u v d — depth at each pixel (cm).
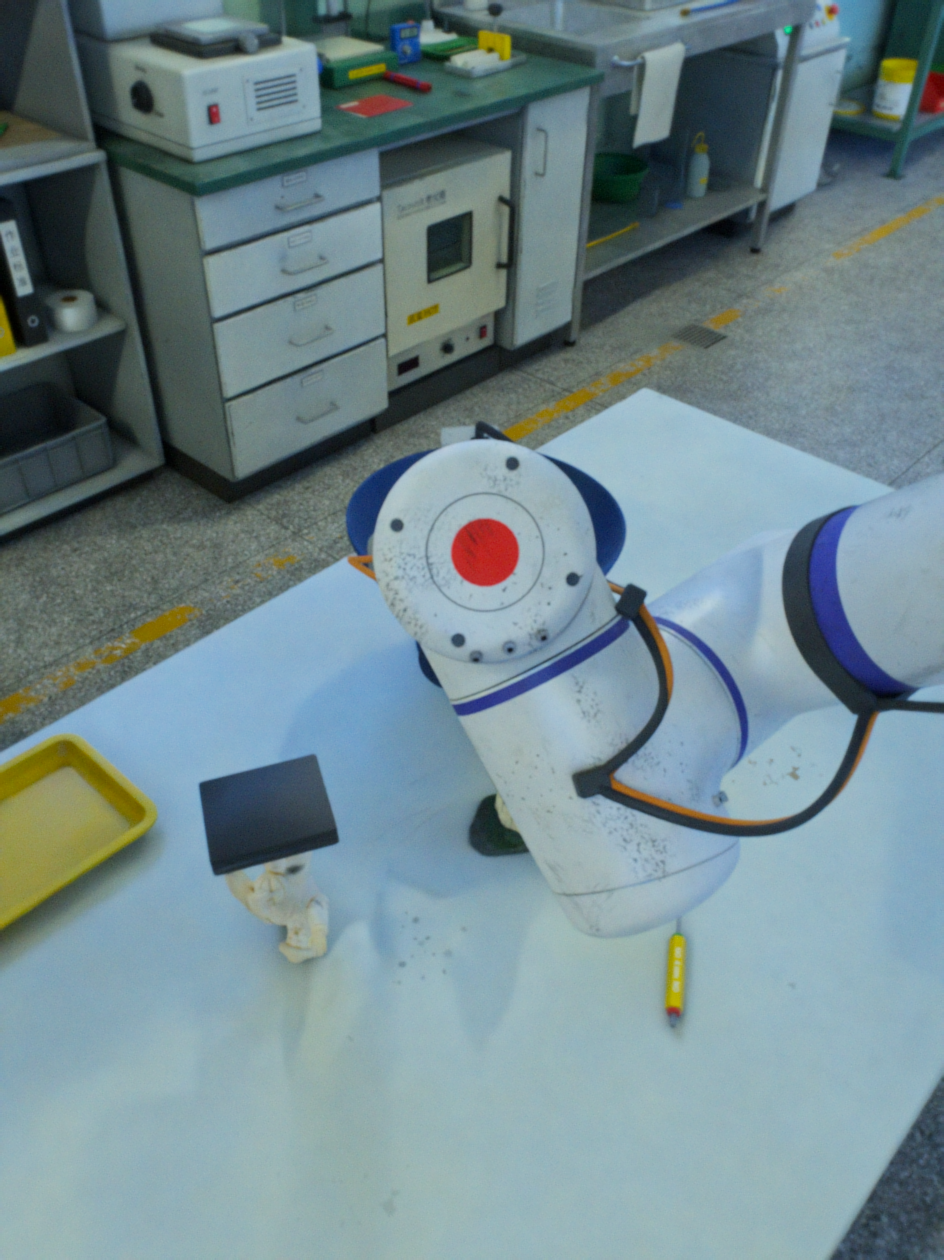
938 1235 140.4
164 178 214.2
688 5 322.5
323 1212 67.3
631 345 339.8
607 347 338.4
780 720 58.1
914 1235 140.3
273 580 243.5
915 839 90.8
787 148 398.4
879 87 471.0
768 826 49.0
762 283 379.5
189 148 214.7
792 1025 77.5
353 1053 75.2
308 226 237.2
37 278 261.3
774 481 133.6
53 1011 77.3
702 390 317.6
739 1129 71.7
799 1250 66.2
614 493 130.9
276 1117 71.7
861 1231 140.5
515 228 292.4
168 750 96.9
